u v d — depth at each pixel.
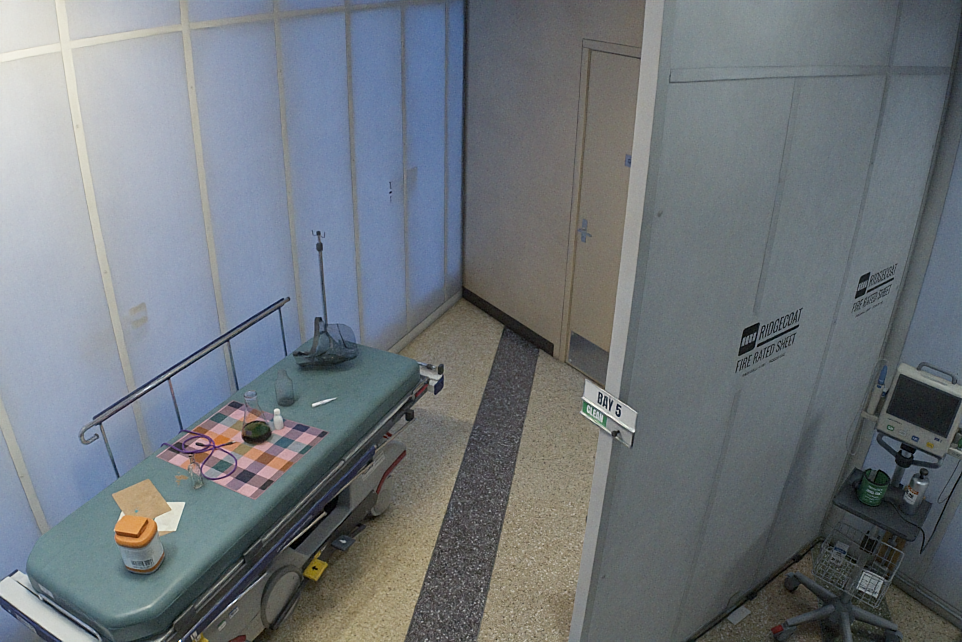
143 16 2.520
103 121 2.483
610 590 2.266
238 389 3.384
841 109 1.968
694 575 2.642
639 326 1.768
